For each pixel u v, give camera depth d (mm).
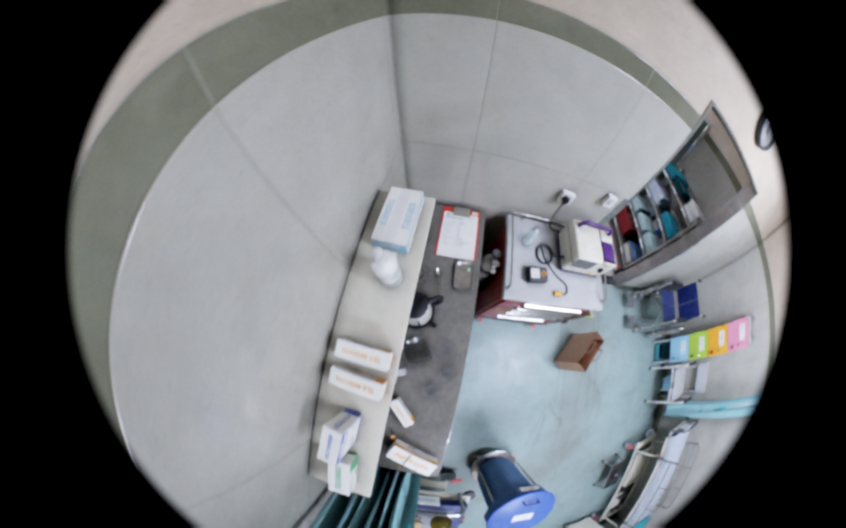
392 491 520
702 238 687
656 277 1470
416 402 861
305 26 172
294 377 376
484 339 1764
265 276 289
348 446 368
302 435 372
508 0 277
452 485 1131
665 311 1267
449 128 818
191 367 121
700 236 712
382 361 483
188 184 121
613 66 326
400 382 903
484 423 1433
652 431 894
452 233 1229
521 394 1532
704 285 1023
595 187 862
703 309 963
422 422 815
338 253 558
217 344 178
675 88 212
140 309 60
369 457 405
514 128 737
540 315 1190
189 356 123
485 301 1425
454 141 880
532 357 1675
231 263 212
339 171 471
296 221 355
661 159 513
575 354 1430
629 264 1752
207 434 100
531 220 1186
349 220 589
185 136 95
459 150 923
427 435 783
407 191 699
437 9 355
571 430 1296
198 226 148
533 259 1083
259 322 276
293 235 353
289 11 122
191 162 116
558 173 878
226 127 149
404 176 1120
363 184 631
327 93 322
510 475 826
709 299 887
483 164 969
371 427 451
